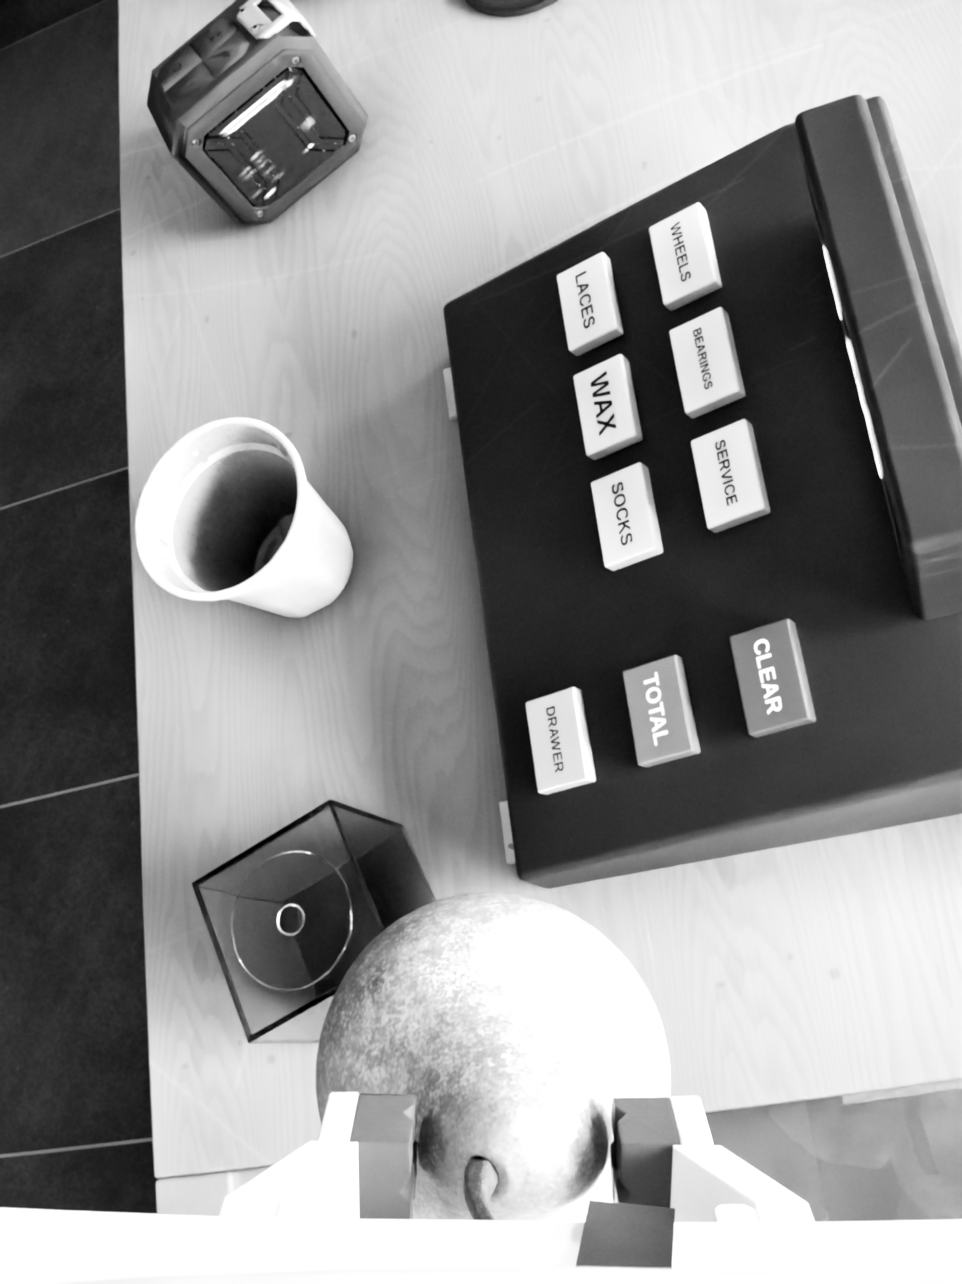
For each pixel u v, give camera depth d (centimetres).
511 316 62.6
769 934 55.2
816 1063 53.1
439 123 73.9
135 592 72.6
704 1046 54.9
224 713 68.2
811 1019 53.6
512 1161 20.1
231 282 76.3
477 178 71.8
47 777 190.2
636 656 54.6
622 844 53.2
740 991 55.0
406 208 73.0
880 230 44.2
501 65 73.4
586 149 69.7
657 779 52.9
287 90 68.9
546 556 58.4
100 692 190.9
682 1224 16.6
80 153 224.7
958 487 40.8
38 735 192.9
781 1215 17.8
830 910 54.5
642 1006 24.9
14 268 222.6
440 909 25.4
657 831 52.4
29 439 210.1
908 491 41.4
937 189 61.7
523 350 61.7
